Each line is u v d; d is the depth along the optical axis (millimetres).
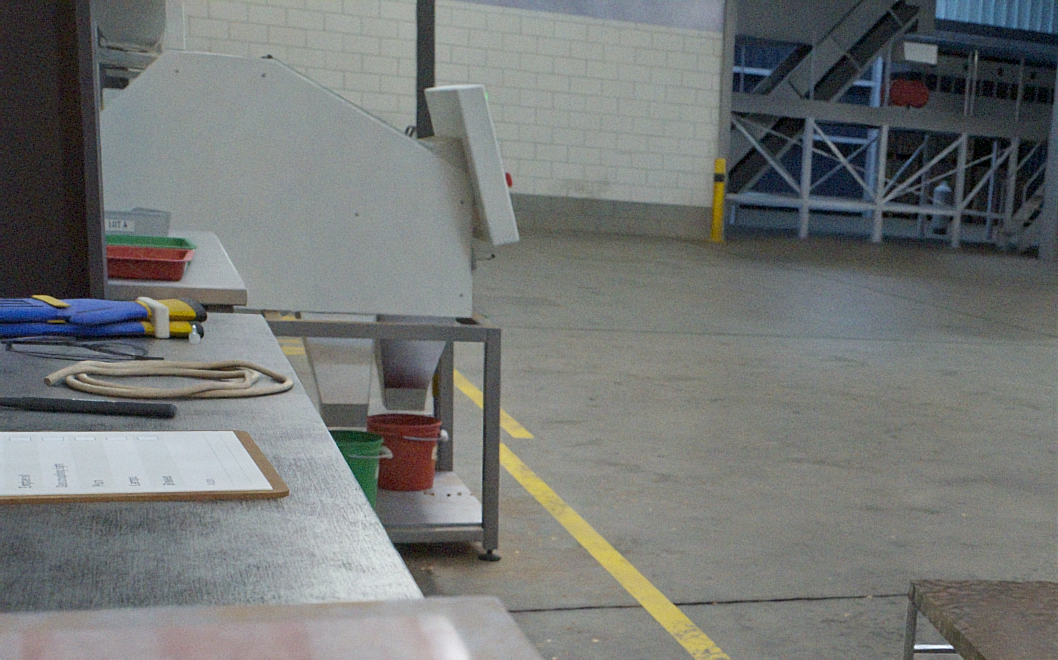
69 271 2217
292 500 1036
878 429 7139
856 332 11140
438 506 4541
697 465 5974
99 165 2173
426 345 4485
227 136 4038
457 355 8320
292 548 922
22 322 1616
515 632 471
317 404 6557
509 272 13531
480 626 473
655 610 4062
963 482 6090
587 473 5661
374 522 998
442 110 4420
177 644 426
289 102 4077
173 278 2629
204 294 2599
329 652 430
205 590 827
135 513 969
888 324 11895
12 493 974
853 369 9135
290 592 837
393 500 4566
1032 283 17924
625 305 11621
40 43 2130
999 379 9252
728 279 14796
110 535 916
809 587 4409
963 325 12320
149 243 3037
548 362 8352
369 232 4242
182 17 3925
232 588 835
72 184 2190
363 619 461
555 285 12710
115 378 1431
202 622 455
